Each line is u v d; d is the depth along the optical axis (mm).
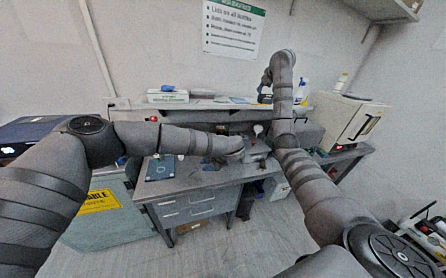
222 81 976
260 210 1492
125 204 767
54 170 142
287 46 980
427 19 903
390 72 1155
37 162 136
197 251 1097
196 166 792
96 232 827
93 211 714
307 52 1062
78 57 642
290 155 371
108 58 688
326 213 213
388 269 128
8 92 608
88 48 637
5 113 648
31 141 480
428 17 896
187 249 1099
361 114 835
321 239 222
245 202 1208
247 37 856
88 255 963
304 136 859
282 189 1494
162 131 274
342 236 176
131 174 705
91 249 916
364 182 1443
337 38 1074
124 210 794
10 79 586
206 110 1069
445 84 878
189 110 1021
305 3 845
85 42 620
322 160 1012
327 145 1070
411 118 1068
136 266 959
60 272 852
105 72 707
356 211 196
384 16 957
